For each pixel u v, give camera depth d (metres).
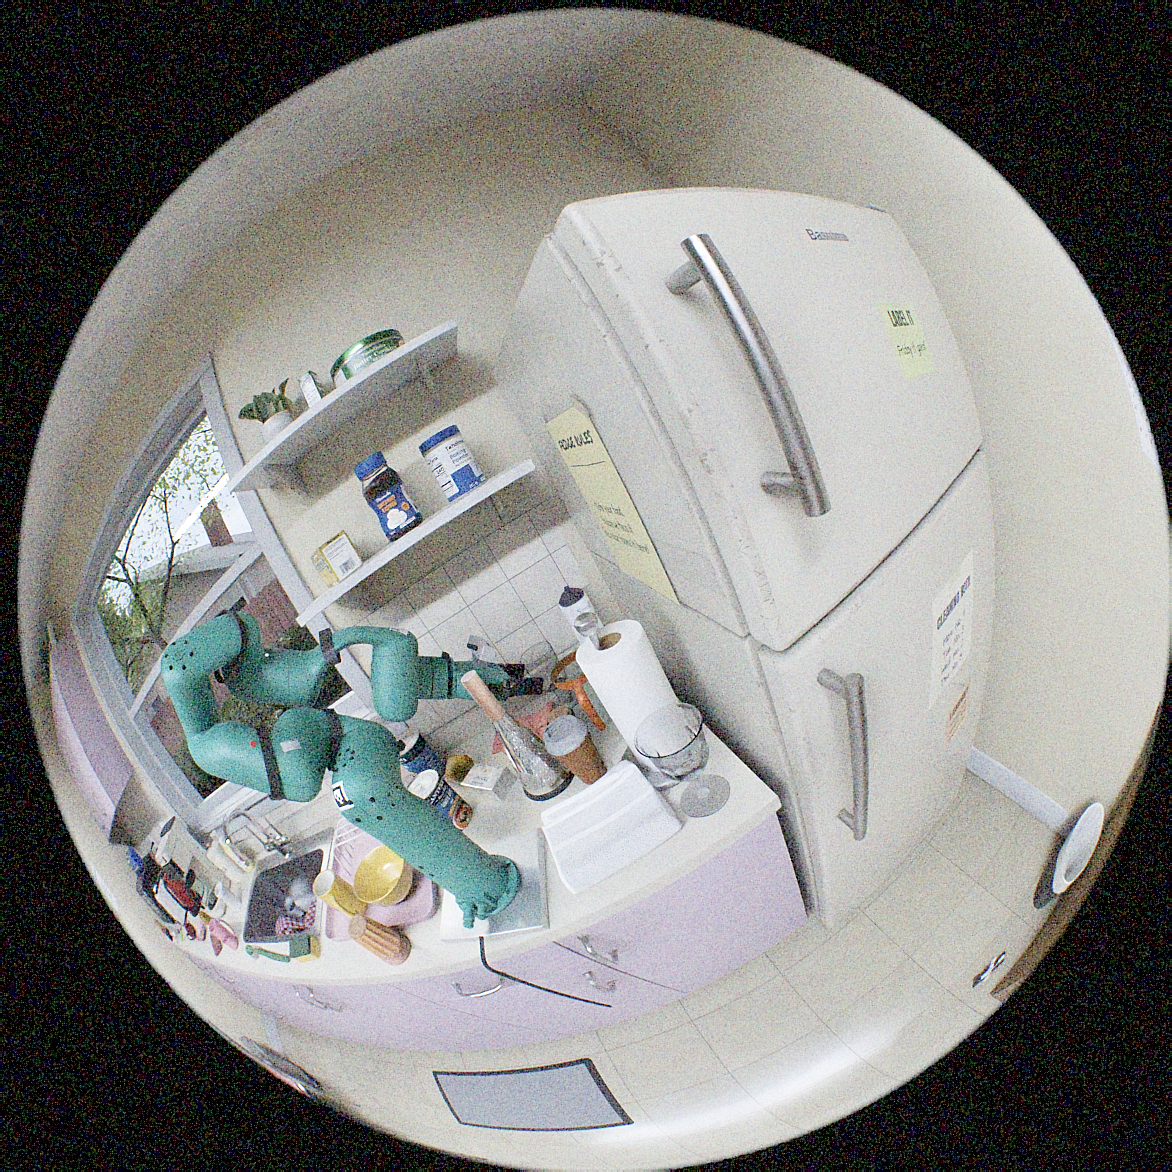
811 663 0.387
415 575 0.892
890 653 0.436
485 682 0.715
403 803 0.439
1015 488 0.501
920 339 0.349
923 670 0.484
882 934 0.657
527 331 0.468
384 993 0.452
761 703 0.477
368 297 0.689
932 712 0.539
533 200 0.719
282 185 0.348
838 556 0.365
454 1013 0.522
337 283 0.647
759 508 0.325
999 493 0.557
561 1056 0.666
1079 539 0.331
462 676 0.700
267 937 0.479
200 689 0.341
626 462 0.453
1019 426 0.413
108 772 0.392
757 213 0.256
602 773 0.693
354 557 0.708
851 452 0.344
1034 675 0.572
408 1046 0.588
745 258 0.267
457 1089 0.435
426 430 0.824
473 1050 0.652
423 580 0.897
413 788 0.714
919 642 0.460
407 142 0.508
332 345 0.697
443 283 0.737
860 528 0.368
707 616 0.497
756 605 0.362
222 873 0.705
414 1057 0.610
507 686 0.743
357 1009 0.459
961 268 0.306
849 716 0.358
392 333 0.622
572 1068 0.597
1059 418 0.277
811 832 0.535
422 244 0.684
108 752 0.456
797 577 0.354
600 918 0.471
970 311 0.369
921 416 0.371
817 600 0.369
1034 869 0.323
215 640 0.376
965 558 0.470
